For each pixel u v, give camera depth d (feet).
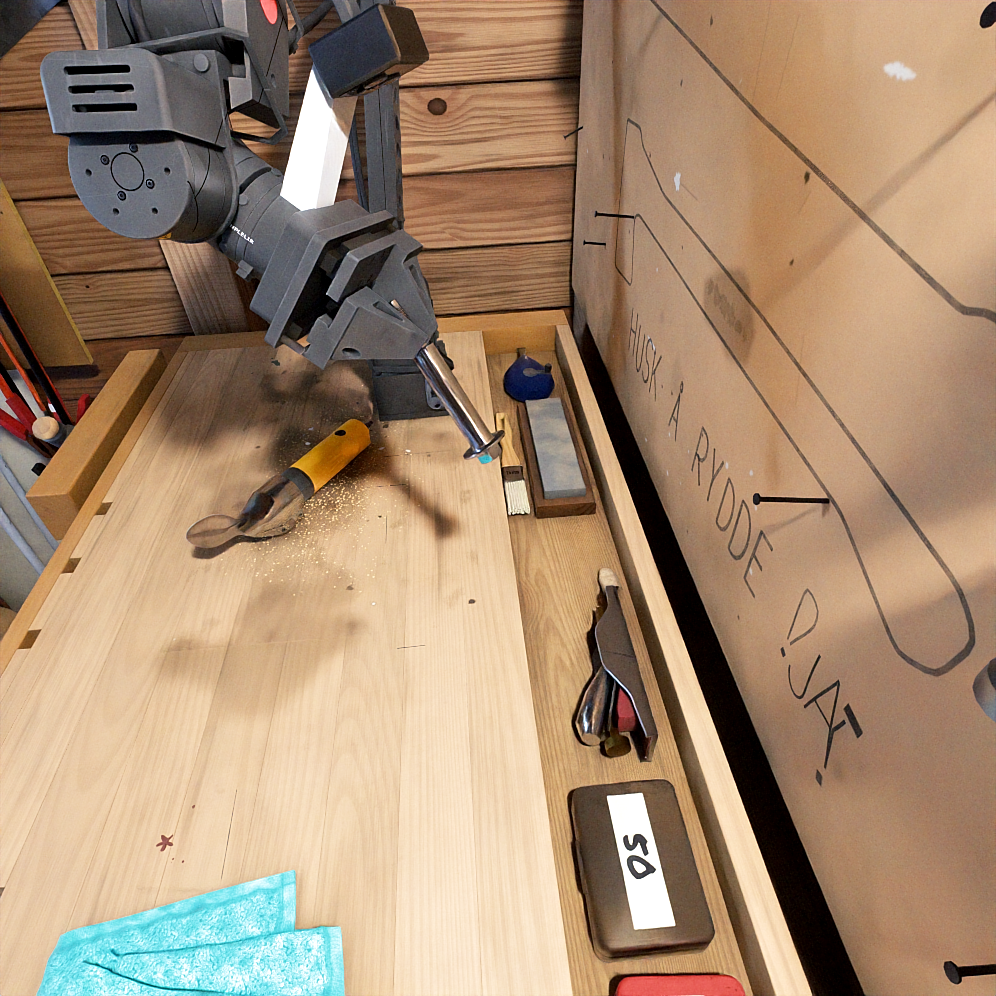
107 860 1.502
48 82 0.900
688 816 1.670
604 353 3.092
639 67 2.201
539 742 1.837
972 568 0.896
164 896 1.440
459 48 3.116
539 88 3.253
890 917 1.154
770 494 1.486
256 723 1.751
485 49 3.127
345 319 1.146
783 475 1.417
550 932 1.360
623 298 2.657
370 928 1.378
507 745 1.676
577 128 3.386
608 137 2.691
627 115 2.389
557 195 3.601
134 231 0.987
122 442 2.780
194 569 2.195
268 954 1.274
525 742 1.680
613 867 1.495
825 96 1.150
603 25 2.627
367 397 2.977
